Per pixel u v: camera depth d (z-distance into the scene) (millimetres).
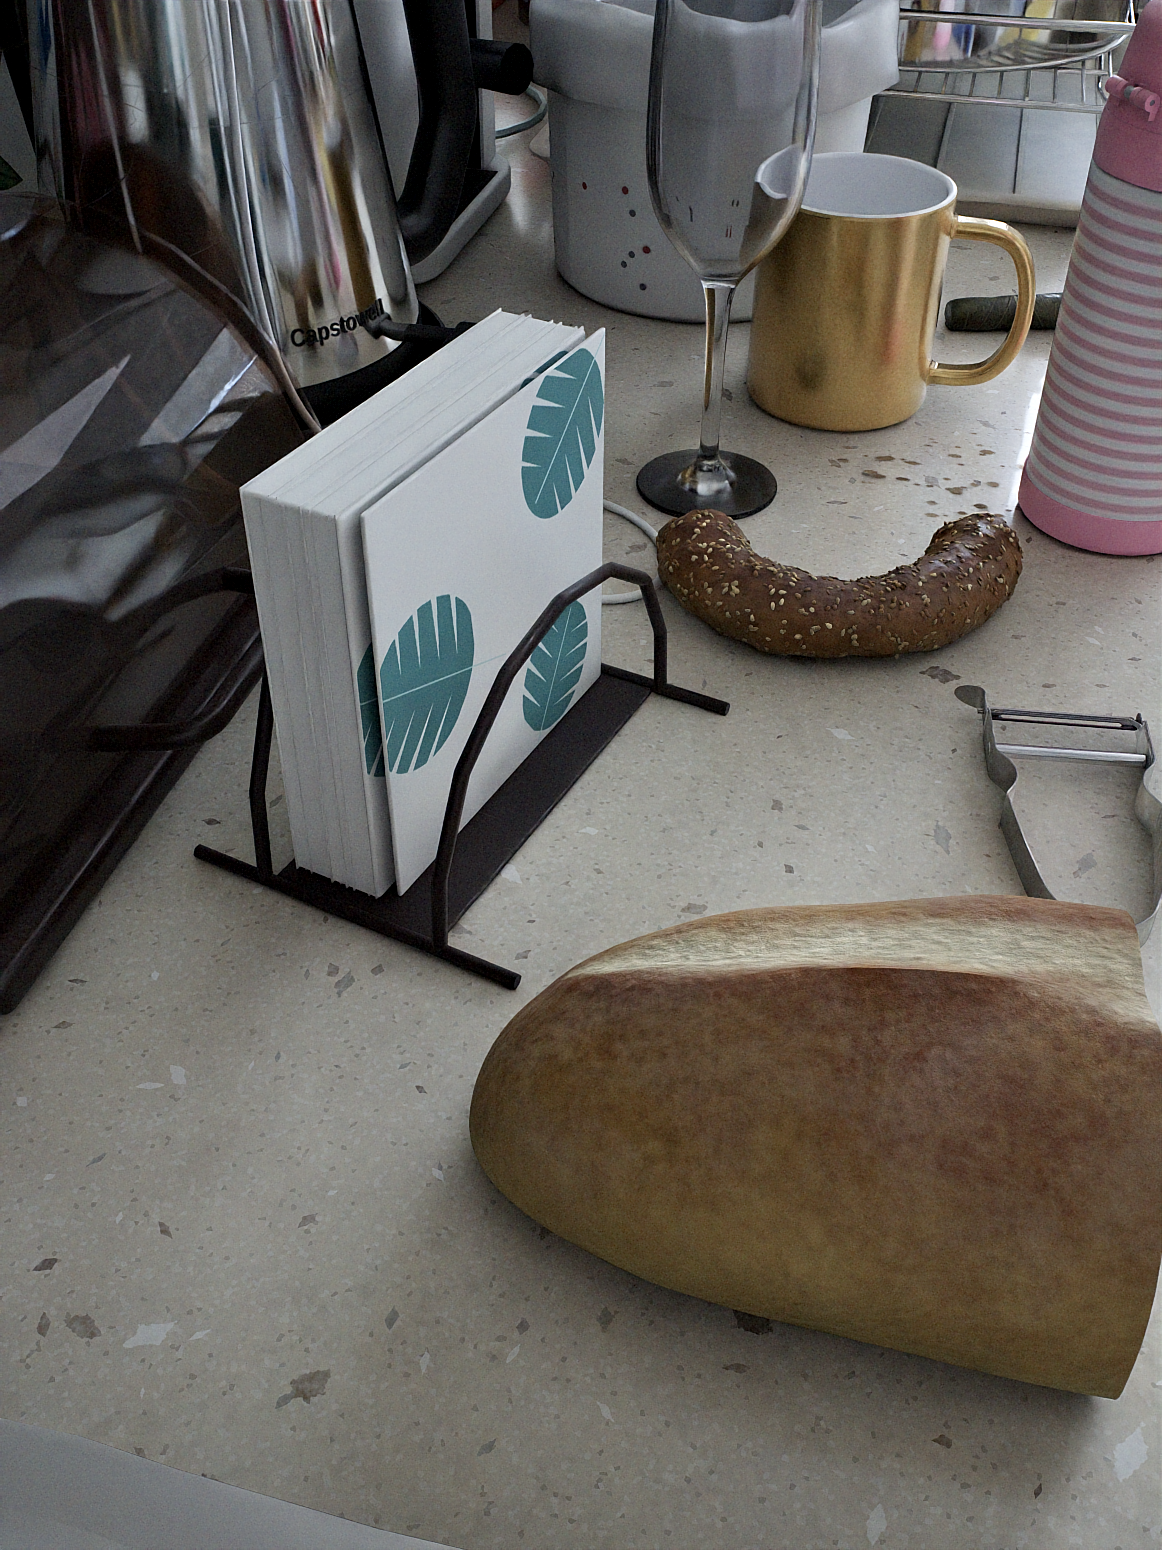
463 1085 394
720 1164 318
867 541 603
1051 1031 316
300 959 428
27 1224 362
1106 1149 303
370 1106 389
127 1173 373
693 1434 323
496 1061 362
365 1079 396
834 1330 330
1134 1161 302
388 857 439
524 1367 335
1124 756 486
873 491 633
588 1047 342
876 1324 322
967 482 640
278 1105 389
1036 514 604
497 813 472
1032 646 548
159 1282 350
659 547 565
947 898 365
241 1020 411
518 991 419
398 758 416
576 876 455
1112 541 588
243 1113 387
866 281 627
